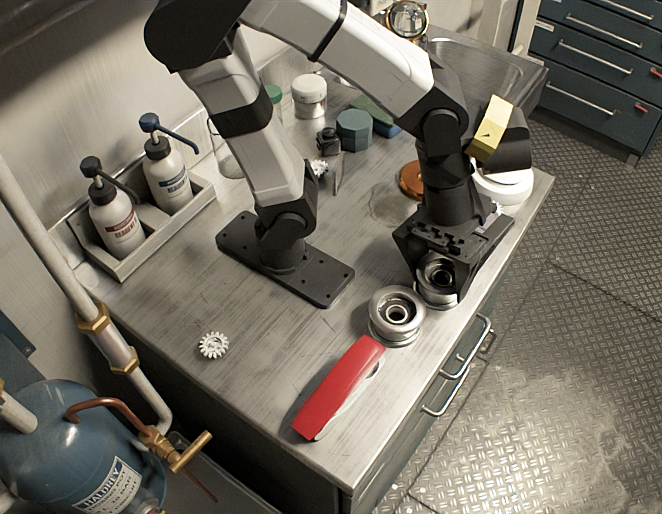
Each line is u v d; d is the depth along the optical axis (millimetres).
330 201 800
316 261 720
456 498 1369
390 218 779
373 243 751
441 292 657
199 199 773
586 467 1404
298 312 684
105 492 496
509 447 1452
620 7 1649
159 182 714
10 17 477
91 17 564
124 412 469
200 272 722
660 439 1439
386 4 896
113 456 498
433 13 1356
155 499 600
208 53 426
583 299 1752
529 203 799
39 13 504
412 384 624
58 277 400
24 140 571
